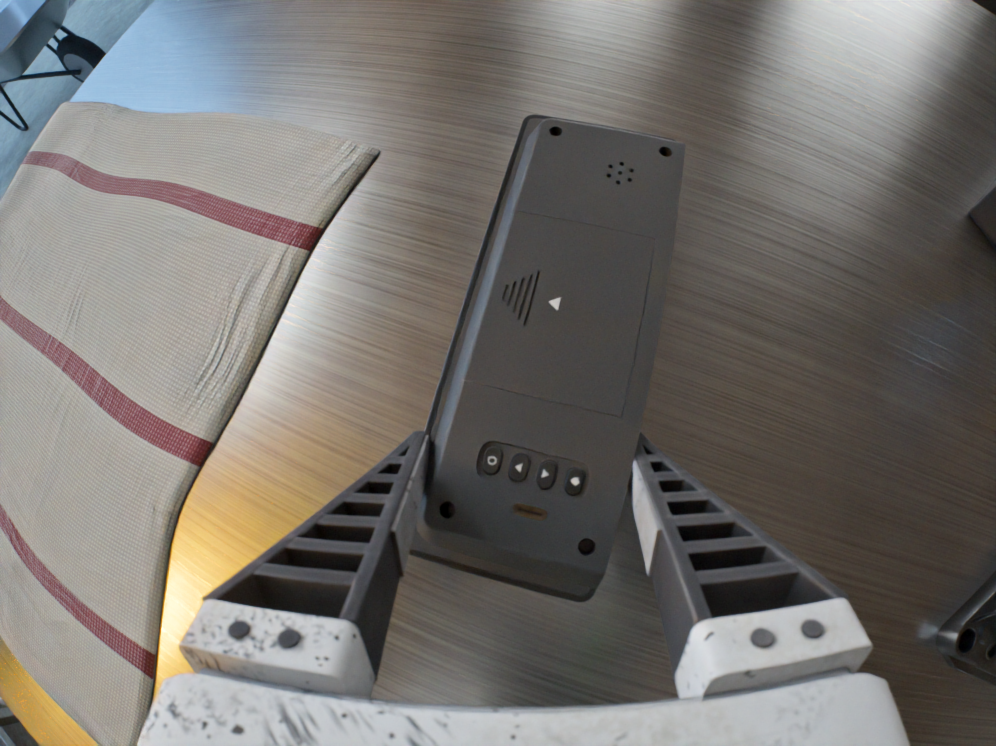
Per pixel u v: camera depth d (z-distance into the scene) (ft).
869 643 0.216
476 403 0.467
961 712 0.367
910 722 0.381
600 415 0.452
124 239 0.691
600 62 0.672
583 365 0.466
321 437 0.562
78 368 0.635
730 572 0.291
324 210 0.642
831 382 0.511
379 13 0.767
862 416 0.496
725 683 0.224
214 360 0.601
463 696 0.468
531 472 0.448
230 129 0.720
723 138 0.613
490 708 0.231
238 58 0.788
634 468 0.430
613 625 0.473
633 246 0.492
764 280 0.553
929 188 0.561
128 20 5.992
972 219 0.532
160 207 0.697
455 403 0.471
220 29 0.836
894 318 0.520
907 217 0.553
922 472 0.466
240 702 0.196
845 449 0.489
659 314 0.470
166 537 0.544
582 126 0.541
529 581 0.450
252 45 0.794
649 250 0.489
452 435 0.462
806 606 0.251
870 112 0.607
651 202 0.504
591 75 0.666
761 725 0.177
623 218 0.502
